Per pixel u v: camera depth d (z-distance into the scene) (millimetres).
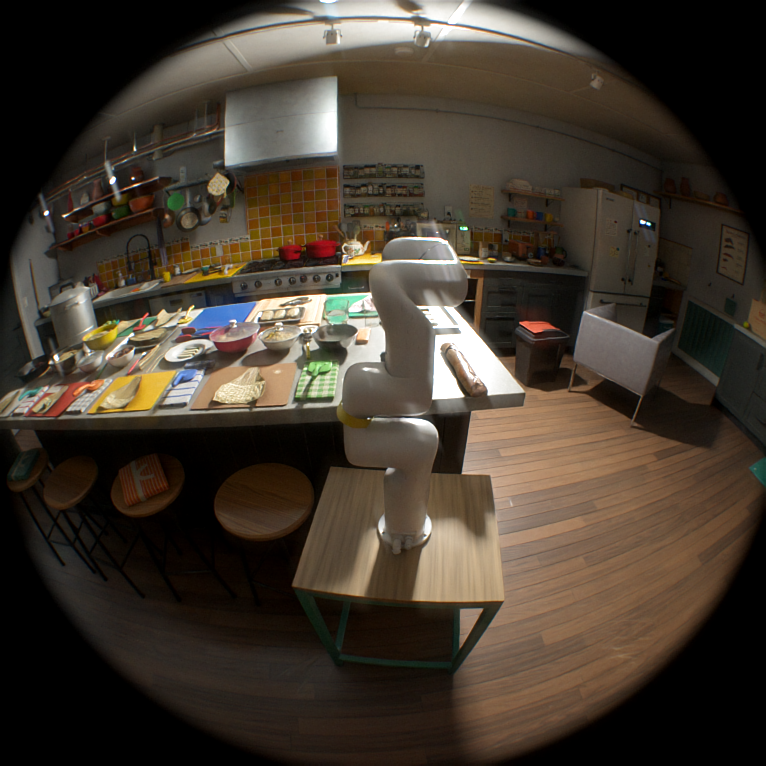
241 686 896
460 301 619
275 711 820
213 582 1336
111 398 959
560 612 1178
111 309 2614
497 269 2883
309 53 1465
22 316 2195
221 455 1403
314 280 2764
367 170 2900
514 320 3170
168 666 887
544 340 2639
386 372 605
